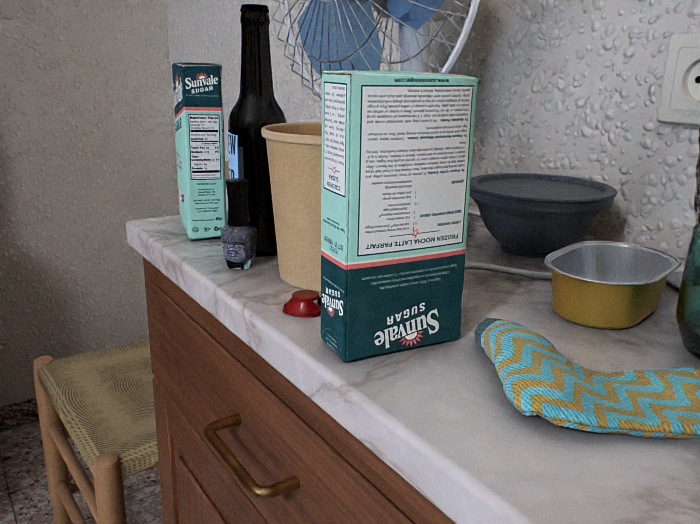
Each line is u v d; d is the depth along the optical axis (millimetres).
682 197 627
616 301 445
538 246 605
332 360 400
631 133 661
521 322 466
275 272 563
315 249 507
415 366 395
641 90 646
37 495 1511
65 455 1151
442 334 425
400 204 379
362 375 382
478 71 824
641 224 667
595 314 452
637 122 654
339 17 611
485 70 814
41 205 1681
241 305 488
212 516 663
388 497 369
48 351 1787
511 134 793
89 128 1700
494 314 479
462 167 395
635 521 266
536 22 739
